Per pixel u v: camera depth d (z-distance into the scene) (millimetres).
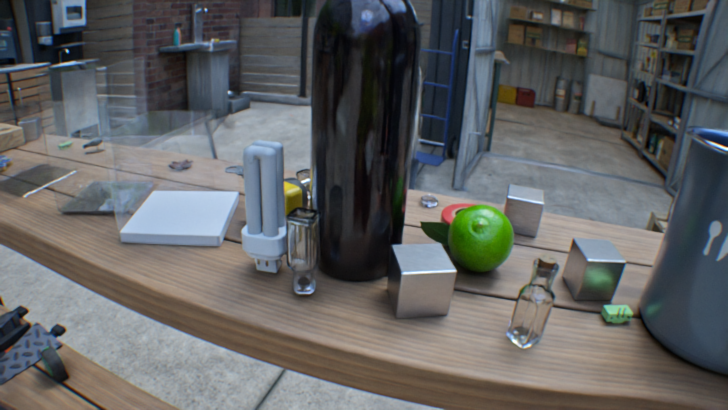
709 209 211
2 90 2537
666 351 246
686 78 3335
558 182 3375
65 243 341
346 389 1368
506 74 6960
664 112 4222
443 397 253
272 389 1342
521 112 6127
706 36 2769
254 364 1442
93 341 1409
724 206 201
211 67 4404
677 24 4141
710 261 211
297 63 5318
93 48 4038
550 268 242
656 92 4136
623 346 256
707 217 213
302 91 5430
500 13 6581
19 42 4022
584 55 6191
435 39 3679
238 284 315
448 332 278
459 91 3812
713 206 208
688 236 229
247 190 300
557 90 6516
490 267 327
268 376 1395
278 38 5262
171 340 1499
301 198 381
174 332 1544
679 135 3167
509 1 6452
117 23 3820
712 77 2708
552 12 6140
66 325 1457
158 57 4013
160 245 357
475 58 2864
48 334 829
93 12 3864
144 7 3640
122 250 343
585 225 440
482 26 2912
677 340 234
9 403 667
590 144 4718
